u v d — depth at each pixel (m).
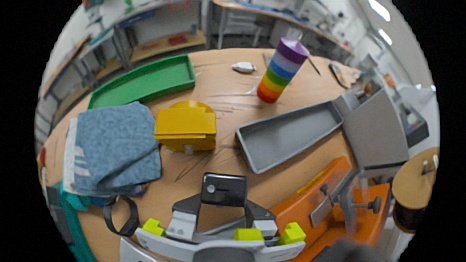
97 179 0.085
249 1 1.189
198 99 0.249
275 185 0.211
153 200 0.158
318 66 0.459
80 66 0.575
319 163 0.249
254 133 0.240
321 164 0.249
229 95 0.268
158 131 0.128
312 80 0.381
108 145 0.126
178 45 1.251
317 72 0.423
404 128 0.113
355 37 2.253
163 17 1.040
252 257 0.063
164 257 0.117
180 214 0.093
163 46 1.210
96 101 0.184
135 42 1.097
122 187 0.134
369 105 0.197
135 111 0.178
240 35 1.942
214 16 1.268
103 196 0.107
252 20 1.140
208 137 0.152
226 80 0.285
